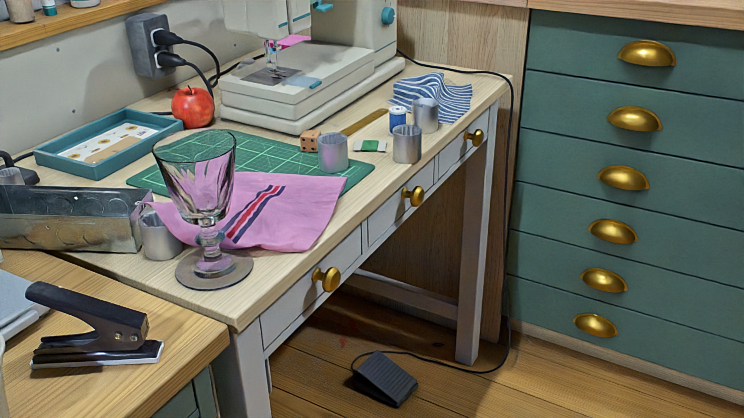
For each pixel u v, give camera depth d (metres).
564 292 1.602
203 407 0.754
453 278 1.745
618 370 1.685
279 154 1.058
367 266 1.880
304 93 1.100
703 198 1.341
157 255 0.814
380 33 1.292
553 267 1.585
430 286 1.797
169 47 1.244
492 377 1.670
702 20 1.180
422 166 1.070
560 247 1.552
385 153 1.062
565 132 1.421
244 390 0.810
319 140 0.993
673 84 1.273
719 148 1.284
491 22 1.389
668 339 1.521
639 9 1.221
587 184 1.449
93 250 0.835
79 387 0.640
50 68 1.098
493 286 1.692
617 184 1.387
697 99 1.265
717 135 1.276
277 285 0.780
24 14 1.059
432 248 1.735
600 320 1.578
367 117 1.185
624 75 1.310
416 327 1.835
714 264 1.391
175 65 1.216
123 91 1.236
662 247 1.429
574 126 1.405
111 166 1.013
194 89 1.158
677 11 1.193
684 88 1.267
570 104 1.389
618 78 1.318
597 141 1.401
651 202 1.397
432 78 1.260
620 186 1.385
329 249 0.868
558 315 1.640
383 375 1.622
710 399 1.600
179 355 0.675
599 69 1.328
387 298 1.898
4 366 0.667
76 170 1.007
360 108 1.224
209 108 1.144
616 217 1.450
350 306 1.918
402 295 1.723
